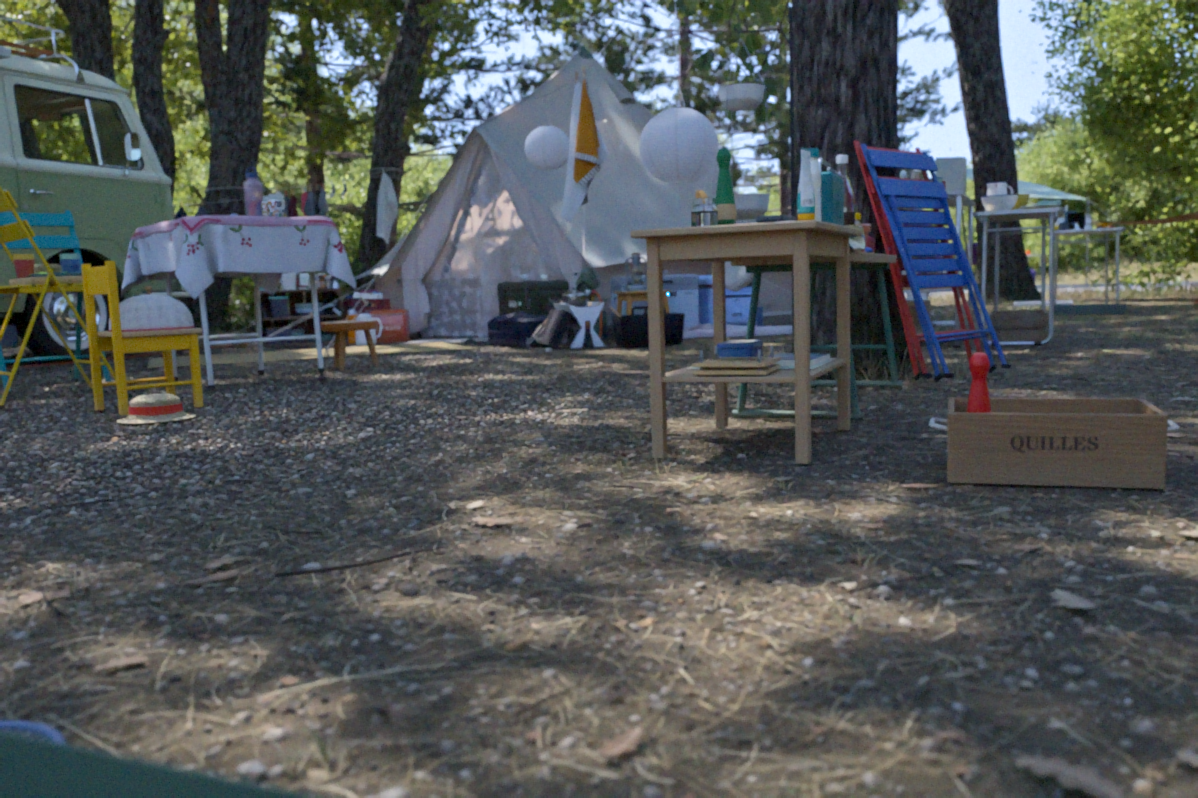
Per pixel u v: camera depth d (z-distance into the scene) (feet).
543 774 2.700
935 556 4.693
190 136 77.564
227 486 7.062
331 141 42.418
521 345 21.518
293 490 6.823
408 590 4.387
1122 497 5.716
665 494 6.243
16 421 11.324
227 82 37.042
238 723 3.129
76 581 4.775
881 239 12.721
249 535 5.566
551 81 28.740
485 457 7.708
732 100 16.999
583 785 2.665
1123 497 5.715
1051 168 98.656
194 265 13.155
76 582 4.758
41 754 1.992
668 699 3.195
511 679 3.403
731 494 6.178
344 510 6.121
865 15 12.325
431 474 7.120
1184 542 4.772
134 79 36.426
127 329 12.169
